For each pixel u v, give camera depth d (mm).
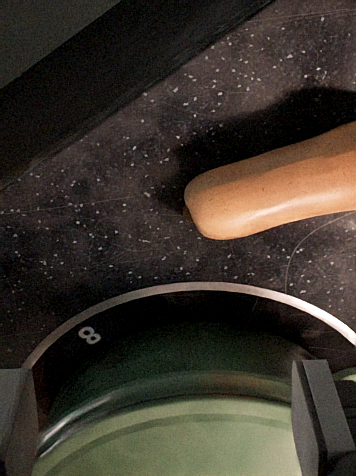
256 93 571
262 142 585
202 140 584
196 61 562
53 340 644
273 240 615
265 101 573
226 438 520
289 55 561
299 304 635
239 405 519
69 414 557
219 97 572
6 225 607
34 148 769
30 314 637
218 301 633
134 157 588
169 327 630
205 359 572
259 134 583
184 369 559
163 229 610
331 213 607
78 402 572
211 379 545
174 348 593
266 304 635
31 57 1459
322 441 175
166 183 596
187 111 575
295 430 207
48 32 1443
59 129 768
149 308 635
